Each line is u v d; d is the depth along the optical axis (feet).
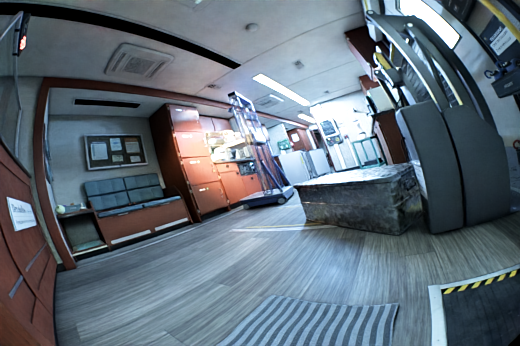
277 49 6.076
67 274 2.440
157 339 0.942
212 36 4.617
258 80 8.455
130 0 2.181
